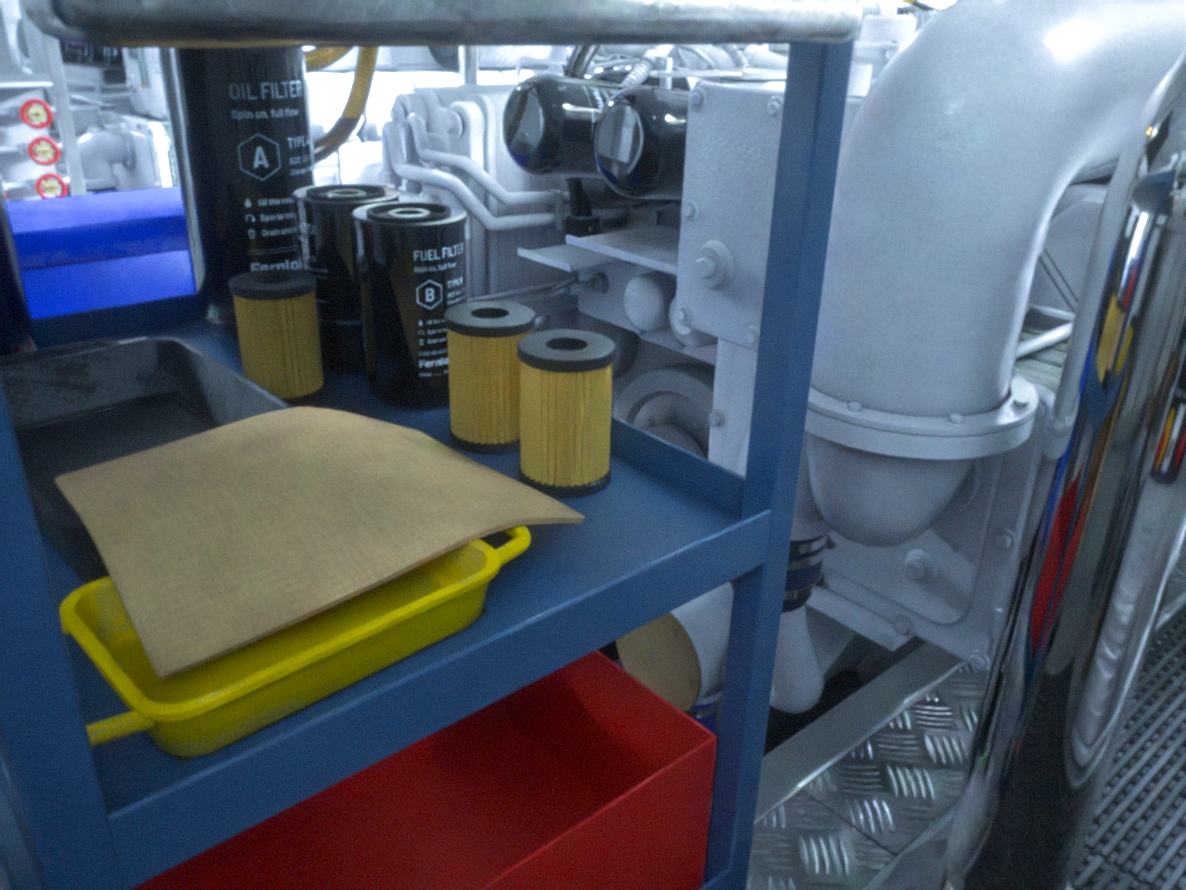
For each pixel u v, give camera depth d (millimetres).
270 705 485
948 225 765
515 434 802
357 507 606
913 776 1191
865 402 842
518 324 762
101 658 478
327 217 878
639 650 1362
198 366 839
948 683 1357
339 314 916
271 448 654
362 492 621
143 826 412
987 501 1078
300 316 856
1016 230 775
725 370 1337
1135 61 807
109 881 408
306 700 503
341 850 841
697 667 1281
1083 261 1470
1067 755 834
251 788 443
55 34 284
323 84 3199
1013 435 834
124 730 442
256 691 473
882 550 1205
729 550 642
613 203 1642
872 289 806
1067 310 1507
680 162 1176
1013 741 857
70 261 1532
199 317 1031
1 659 348
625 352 1920
